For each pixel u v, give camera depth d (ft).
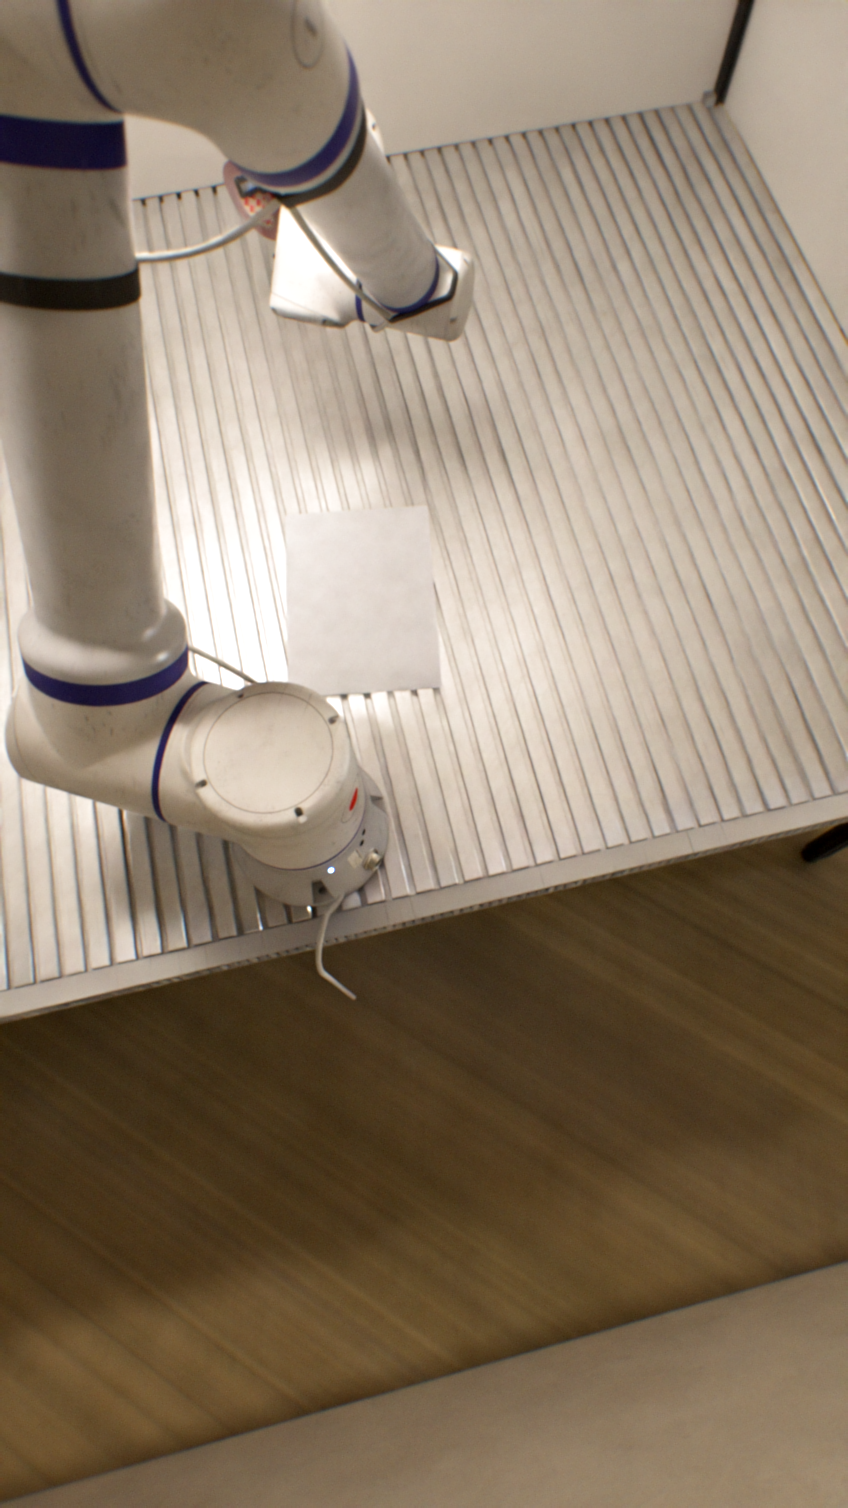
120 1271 5.109
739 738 3.742
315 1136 5.351
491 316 4.544
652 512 4.143
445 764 3.681
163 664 2.683
